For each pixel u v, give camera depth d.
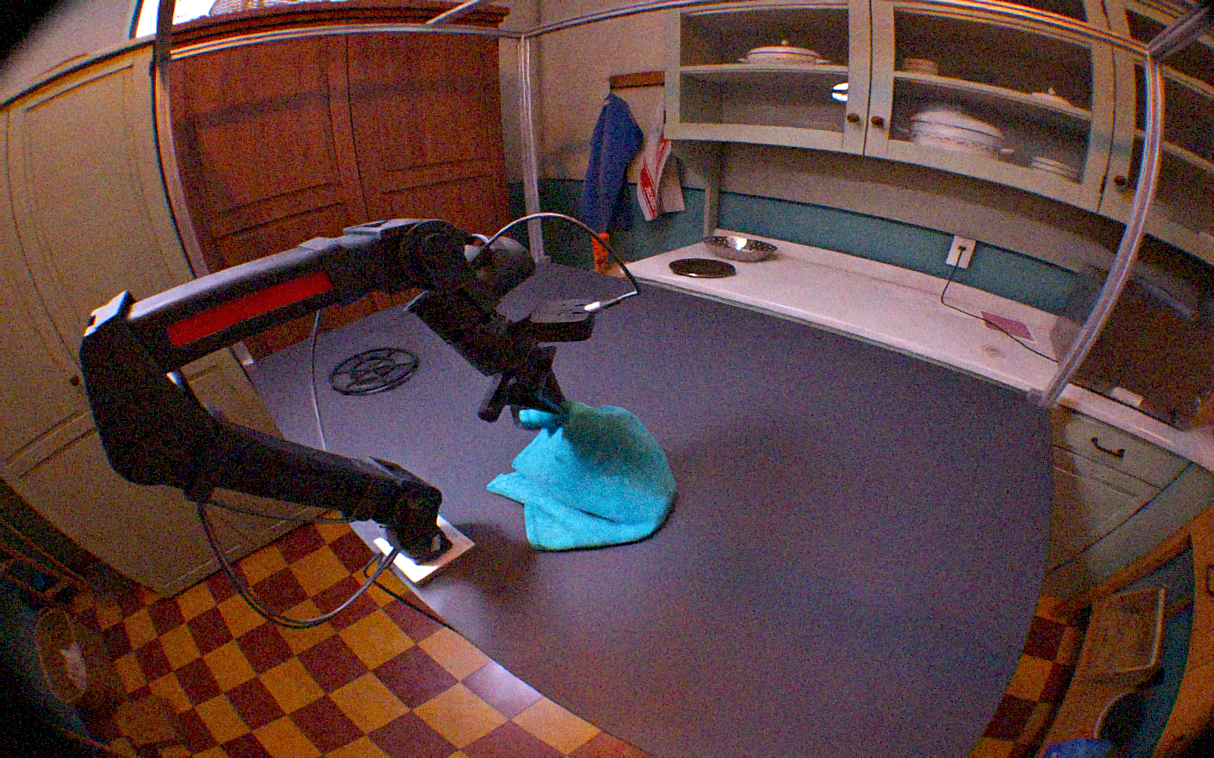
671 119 1.134
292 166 0.818
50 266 0.391
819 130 0.913
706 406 0.705
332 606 1.026
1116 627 0.510
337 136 0.858
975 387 0.741
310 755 0.470
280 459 0.246
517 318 1.005
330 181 0.926
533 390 0.384
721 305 1.070
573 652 0.338
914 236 1.202
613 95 1.442
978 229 1.047
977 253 1.092
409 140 1.025
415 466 0.572
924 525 0.462
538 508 0.485
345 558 1.215
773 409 0.695
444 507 0.508
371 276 0.267
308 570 1.139
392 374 0.789
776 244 1.513
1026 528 0.424
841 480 0.548
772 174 1.377
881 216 1.234
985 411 0.669
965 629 0.312
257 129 0.680
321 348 0.889
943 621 0.329
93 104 0.259
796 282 1.274
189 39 0.339
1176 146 0.313
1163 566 0.560
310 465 0.270
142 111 0.395
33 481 0.406
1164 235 0.469
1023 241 0.966
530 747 0.671
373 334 0.946
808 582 0.407
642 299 1.101
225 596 0.940
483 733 0.699
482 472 0.568
